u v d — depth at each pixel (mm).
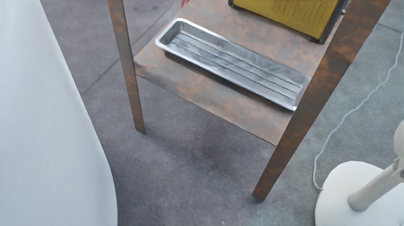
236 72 835
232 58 865
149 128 1088
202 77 828
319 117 1152
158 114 1119
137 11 1395
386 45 1372
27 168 367
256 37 918
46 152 413
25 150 360
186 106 1144
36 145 385
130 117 1106
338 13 814
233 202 968
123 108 1124
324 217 928
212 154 1049
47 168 418
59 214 467
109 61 1235
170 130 1088
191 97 792
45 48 441
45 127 410
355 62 1308
